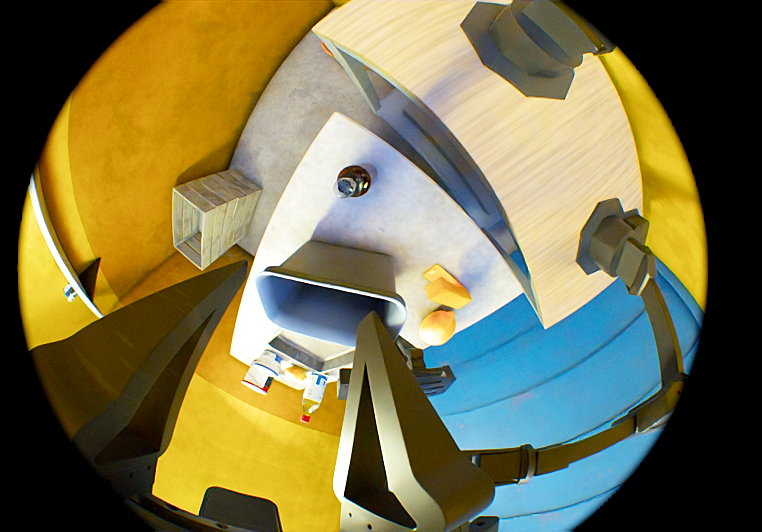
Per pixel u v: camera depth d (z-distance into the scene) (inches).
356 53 5.99
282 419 34.53
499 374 28.15
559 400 14.27
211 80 14.93
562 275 11.53
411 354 9.01
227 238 44.26
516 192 9.15
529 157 7.55
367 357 2.33
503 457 2.97
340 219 12.50
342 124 8.74
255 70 20.73
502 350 31.16
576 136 5.11
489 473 2.67
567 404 12.53
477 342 38.50
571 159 6.30
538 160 7.42
